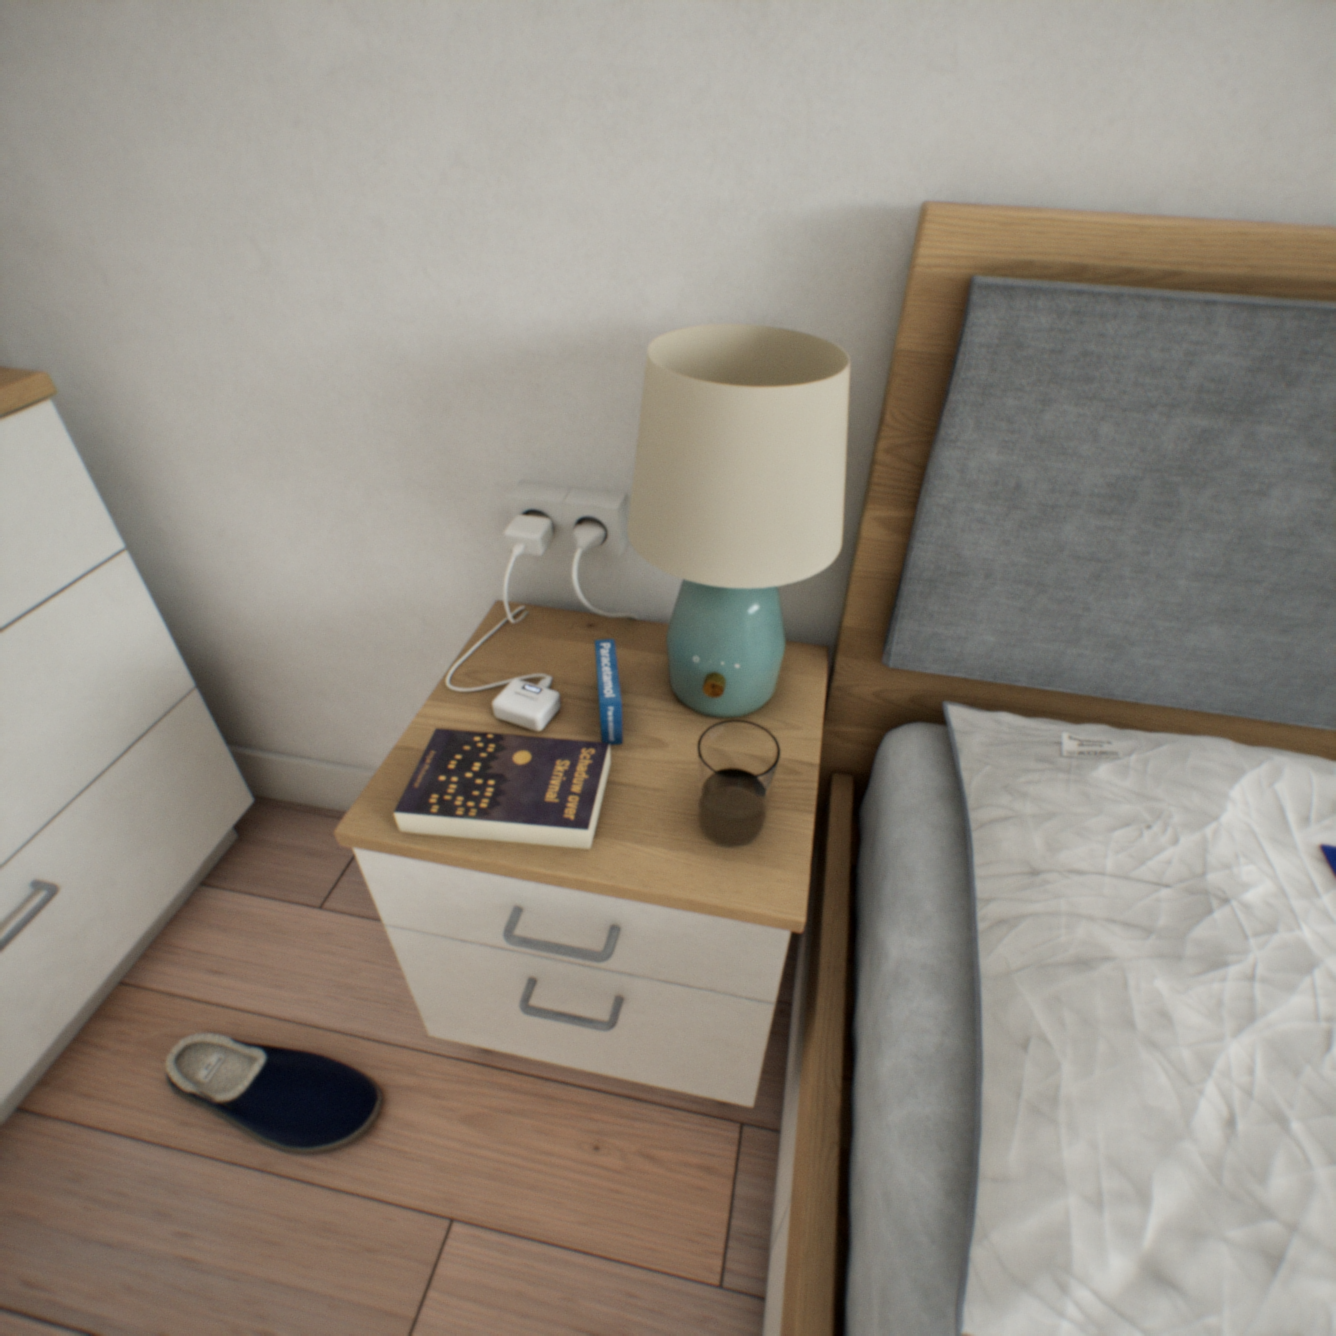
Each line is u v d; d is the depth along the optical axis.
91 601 0.948
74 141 0.766
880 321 0.726
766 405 0.583
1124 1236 0.432
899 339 0.678
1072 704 0.885
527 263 0.755
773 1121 1.021
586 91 0.657
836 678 0.929
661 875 0.674
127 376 0.926
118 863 1.046
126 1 0.682
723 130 0.656
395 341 0.832
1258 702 0.795
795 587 0.929
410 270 0.781
